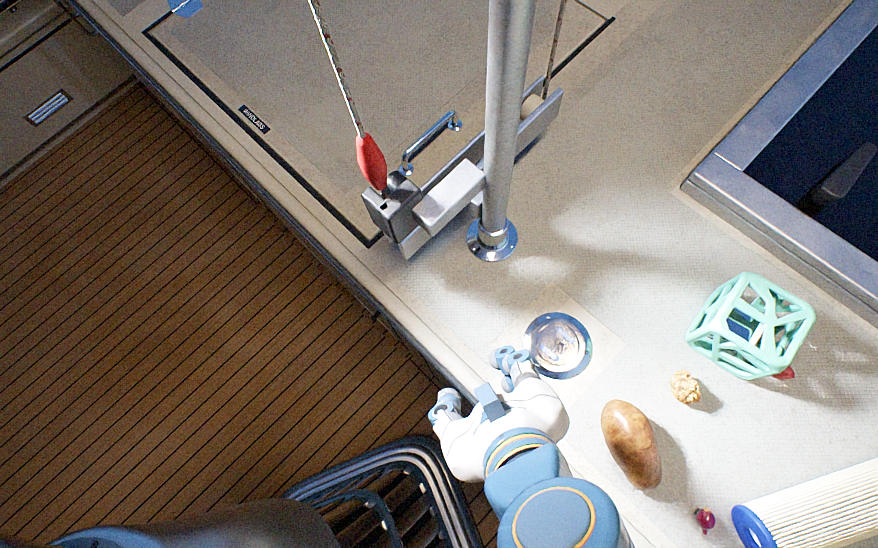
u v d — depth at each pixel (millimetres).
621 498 589
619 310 660
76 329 1754
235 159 805
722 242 678
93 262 1836
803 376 614
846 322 630
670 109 752
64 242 1875
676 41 791
